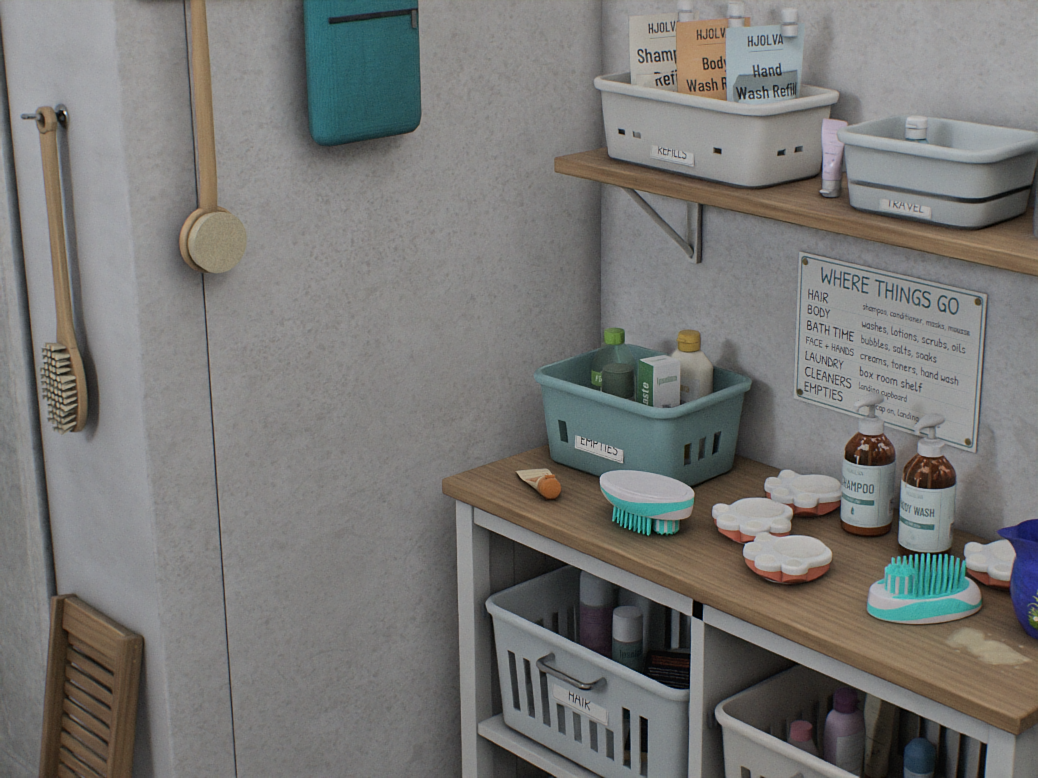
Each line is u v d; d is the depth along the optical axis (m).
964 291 2.317
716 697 2.341
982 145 2.212
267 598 2.518
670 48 2.467
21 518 2.821
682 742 2.394
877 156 2.152
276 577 2.520
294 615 2.557
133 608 2.456
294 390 2.467
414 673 2.740
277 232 2.389
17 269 2.466
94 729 2.537
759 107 2.264
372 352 2.543
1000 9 2.193
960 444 2.374
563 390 2.570
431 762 2.808
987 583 2.233
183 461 2.372
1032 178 2.155
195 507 2.402
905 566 2.169
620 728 2.468
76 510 2.518
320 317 2.468
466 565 2.624
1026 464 2.309
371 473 2.593
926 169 2.109
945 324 2.350
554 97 2.663
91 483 2.467
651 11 2.614
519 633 2.580
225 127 2.299
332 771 2.674
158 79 2.220
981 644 2.091
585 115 2.713
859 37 2.355
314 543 2.552
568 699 2.534
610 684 2.457
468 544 2.610
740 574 2.279
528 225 2.687
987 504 2.367
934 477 2.268
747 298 2.598
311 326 2.462
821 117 2.346
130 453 2.366
